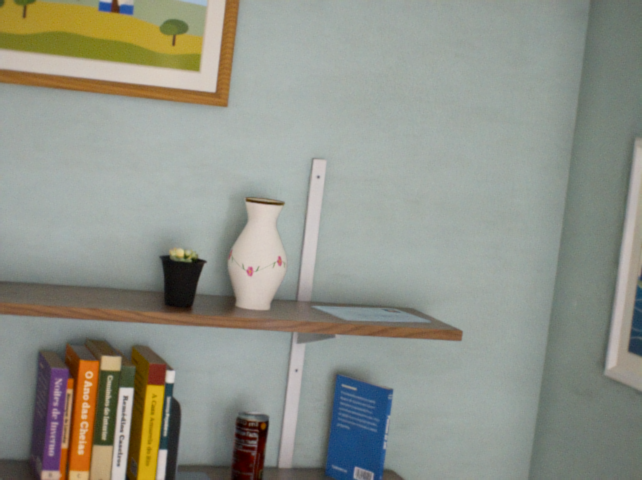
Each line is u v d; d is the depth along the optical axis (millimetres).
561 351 2472
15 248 2188
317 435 2399
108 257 2239
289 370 2355
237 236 2307
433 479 2484
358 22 2330
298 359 2357
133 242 2250
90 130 2204
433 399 2464
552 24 2450
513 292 2490
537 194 2481
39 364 2179
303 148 2325
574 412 2413
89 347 2185
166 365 2184
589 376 2375
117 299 2125
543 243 2498
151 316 2046
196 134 2262
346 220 2367
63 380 2078
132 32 2199
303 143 2324
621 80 2350
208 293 2302
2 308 1972
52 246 2207
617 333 2283
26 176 2180
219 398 2331
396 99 2369
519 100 2446
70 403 2110
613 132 2363
